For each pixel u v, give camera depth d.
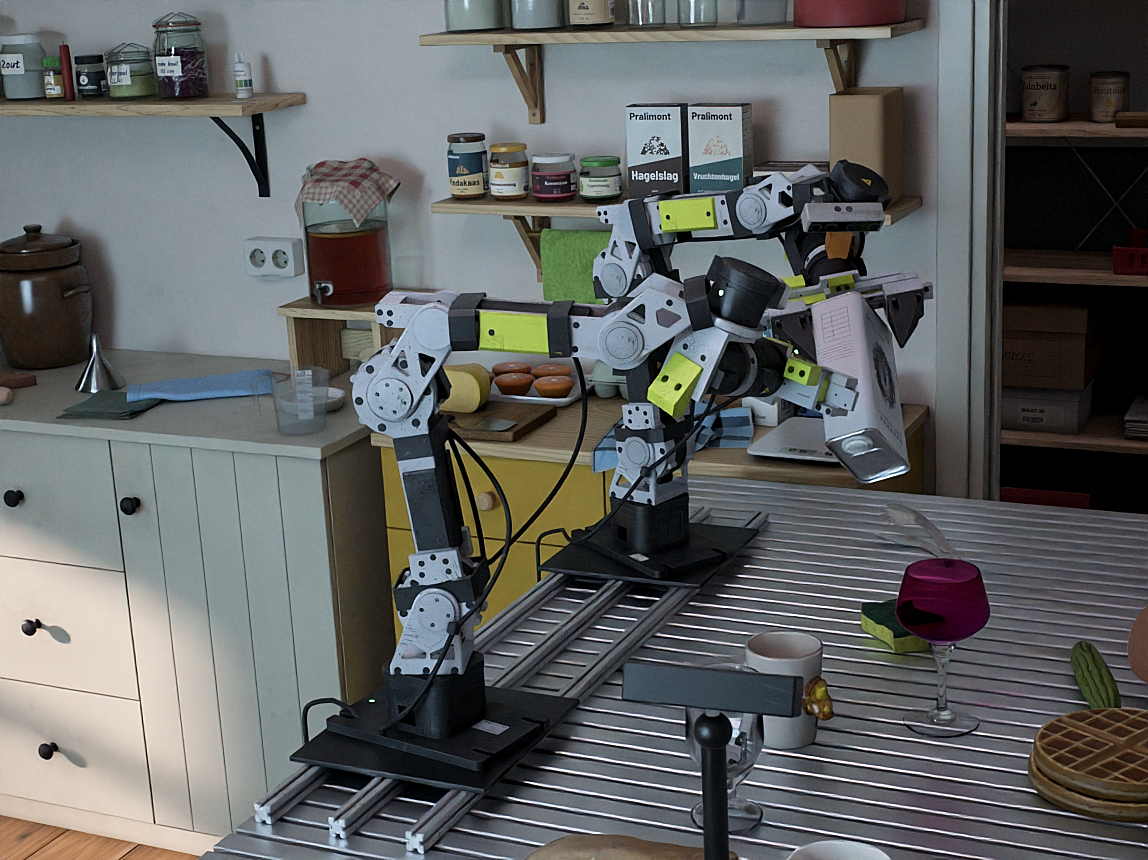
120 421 3.426
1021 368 4.430
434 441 1.858
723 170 3.180
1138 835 1.724
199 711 3.486
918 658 2.147
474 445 3.180
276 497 3.273
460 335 1.801
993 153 3.164
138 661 3.518
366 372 1.832
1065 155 4.562
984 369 3.228
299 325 3.553
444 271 3.635
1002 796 1.811
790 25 3.080
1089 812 1.757
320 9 3.596
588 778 1.902
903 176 3.197
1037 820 1.761
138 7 3.774
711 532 2.531
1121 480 4.720
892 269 3.249
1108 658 2.122
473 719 1.944
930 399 3.283
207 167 3.807
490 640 2.240
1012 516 2.618
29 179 4.014
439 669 1.905
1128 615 2.243
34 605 3.594
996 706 2.015
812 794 1.840
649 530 2.423
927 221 3.200
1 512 3.565
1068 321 4.348
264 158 3.733
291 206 3.746
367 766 1.881
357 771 1.881
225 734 3.474
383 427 1.846
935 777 1.861
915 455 3.253
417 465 1.853
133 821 3.682
